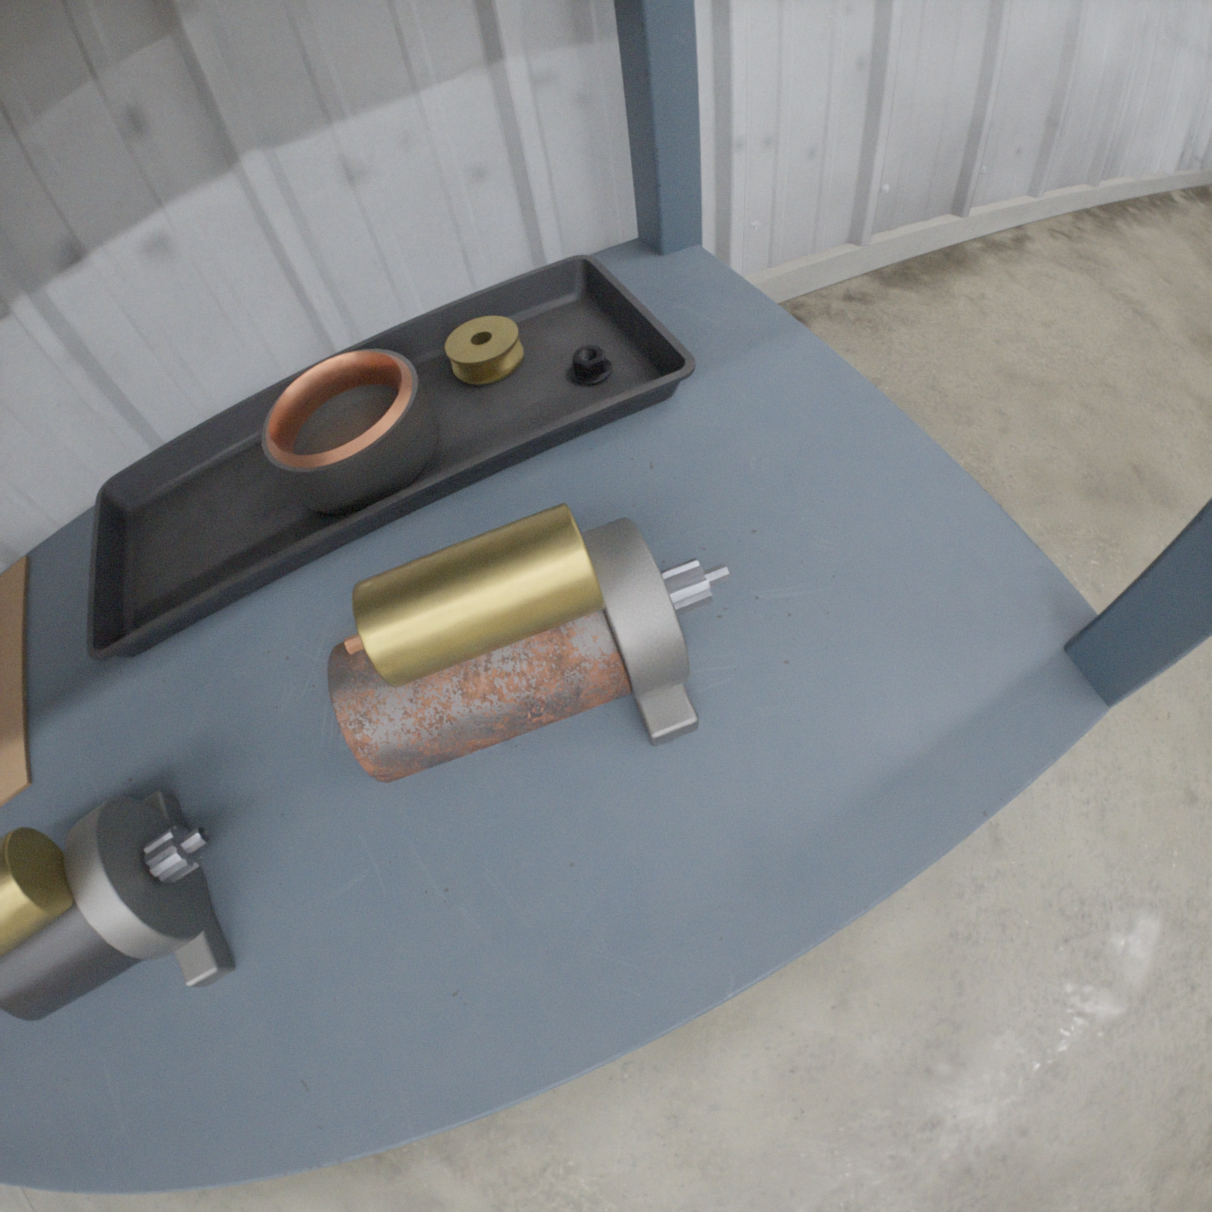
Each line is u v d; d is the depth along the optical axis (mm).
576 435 452
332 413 500
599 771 339
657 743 335
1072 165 830
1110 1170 272
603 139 528
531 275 523
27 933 211
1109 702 313
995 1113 334
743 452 438
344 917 309
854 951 421
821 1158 343
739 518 410
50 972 234
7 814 353
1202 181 1017
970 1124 334
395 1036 275
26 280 346
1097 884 409
